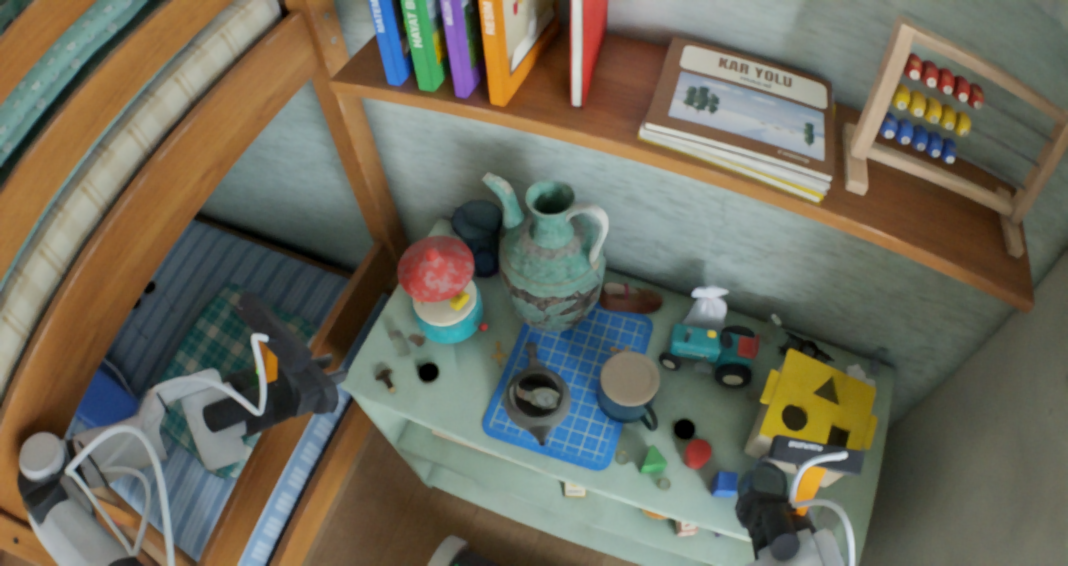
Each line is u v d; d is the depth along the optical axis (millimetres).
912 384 1028
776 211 845
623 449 962
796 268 926
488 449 973
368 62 695
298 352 663
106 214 601
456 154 1044
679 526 1161
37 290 511
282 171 1336
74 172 541
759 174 559
